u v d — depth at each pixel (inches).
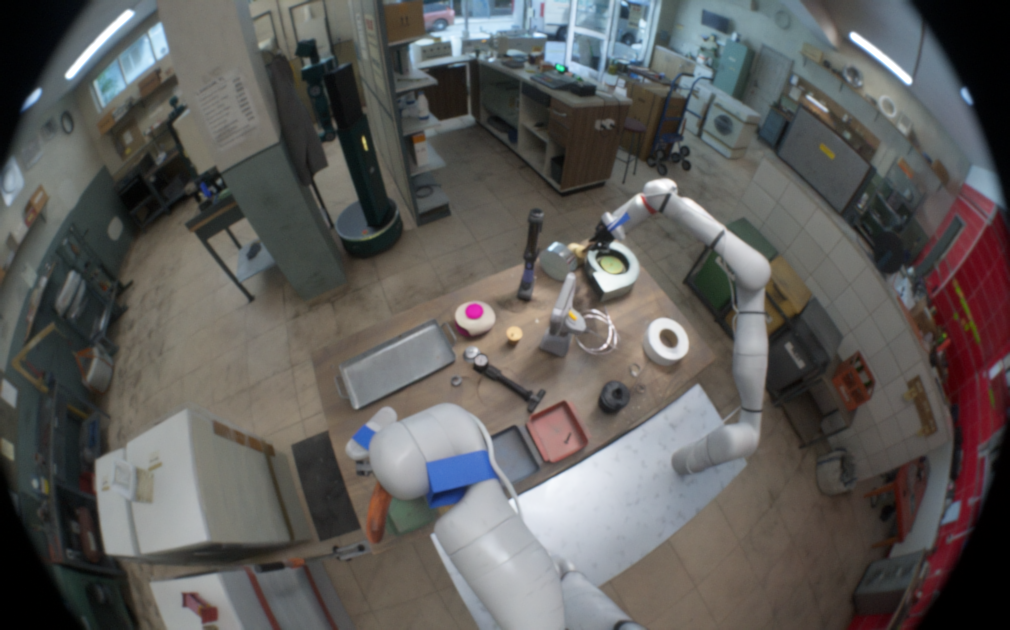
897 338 33.67
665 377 38.17
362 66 86.54
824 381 49.76
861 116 85.73
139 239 113.11
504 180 115.61
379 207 84.96
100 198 71.79
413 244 96.91
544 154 119.72
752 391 23.27
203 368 71.78
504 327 42.05
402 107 83.82
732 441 23.31
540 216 33.62
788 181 54.42
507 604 6.67
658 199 27.97
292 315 82.63
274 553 48.11
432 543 54.00
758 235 67.27
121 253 96.76
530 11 159.29
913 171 57.17
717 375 73.63
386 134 88.07
